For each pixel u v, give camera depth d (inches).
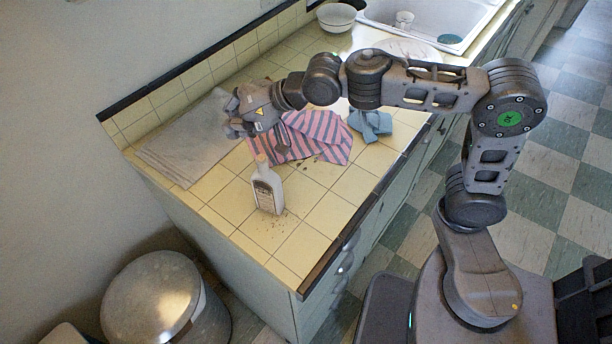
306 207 30.39
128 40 30.71
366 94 20.31
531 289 29.04
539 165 77.75
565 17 112.62
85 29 27.45
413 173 57.66
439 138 64.86
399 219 69.48
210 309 44.44
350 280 56.12
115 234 41.05
